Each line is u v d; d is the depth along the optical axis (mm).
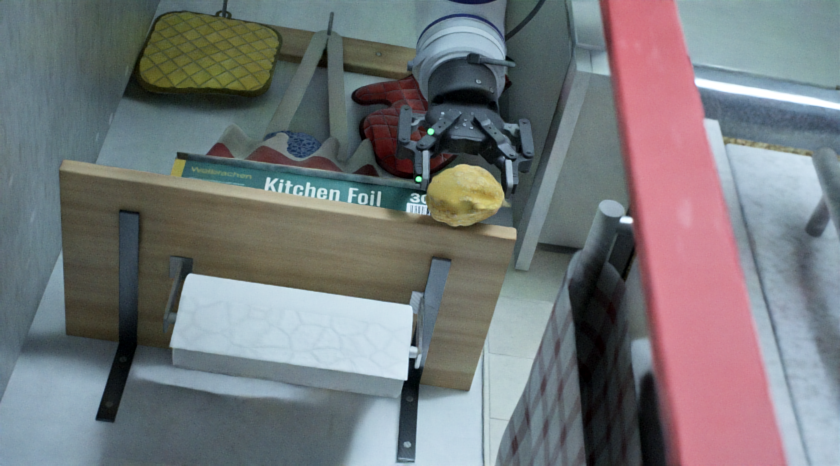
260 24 1768
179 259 1230
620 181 1474
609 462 743
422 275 1238
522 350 1414
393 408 1323
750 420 300
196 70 1652
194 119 1648
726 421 301
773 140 759
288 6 1910
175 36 1708
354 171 1557
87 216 1197
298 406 1302
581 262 763
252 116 1677
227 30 1735
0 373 1146
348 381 1171
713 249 349
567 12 1433
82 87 1314
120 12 1463
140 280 1255
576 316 789
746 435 297
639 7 455
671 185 373
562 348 731
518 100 1701
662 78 418
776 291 637
